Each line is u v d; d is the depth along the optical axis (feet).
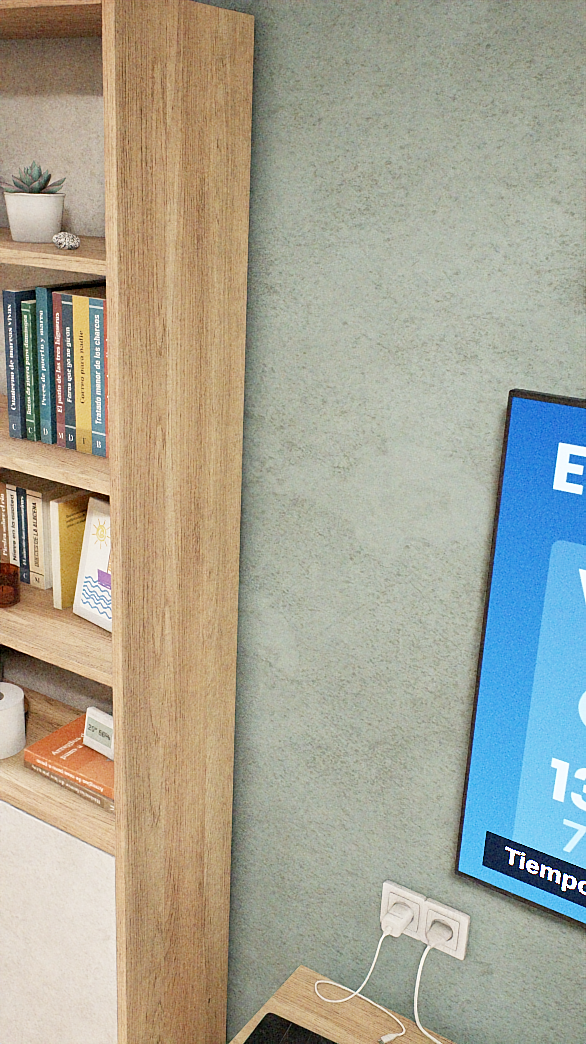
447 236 4.584
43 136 5.626
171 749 5.498
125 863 5.369
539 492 4.308
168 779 5.536
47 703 6.743
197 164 4.657
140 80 4.247
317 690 5.653
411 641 5.236
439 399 4.807
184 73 4.458
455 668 5.134
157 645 5.192
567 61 4.123
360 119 4.667
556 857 4.715
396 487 5.054
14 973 6.212
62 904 5.764
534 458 4.282
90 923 5.666
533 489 4.319
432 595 5.099
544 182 4.293
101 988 5.765
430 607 5.123
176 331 4.786
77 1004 5.933
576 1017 5.272
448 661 5.146
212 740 5.825
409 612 5.198
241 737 6.058
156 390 4.758
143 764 5.313
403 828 5.572
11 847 5.893
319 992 5.806
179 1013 6.179
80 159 5.526
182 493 5.093
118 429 4.602
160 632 5.189
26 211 4.988
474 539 4.894
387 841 5.656
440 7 4.343
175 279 4.701
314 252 4.970
